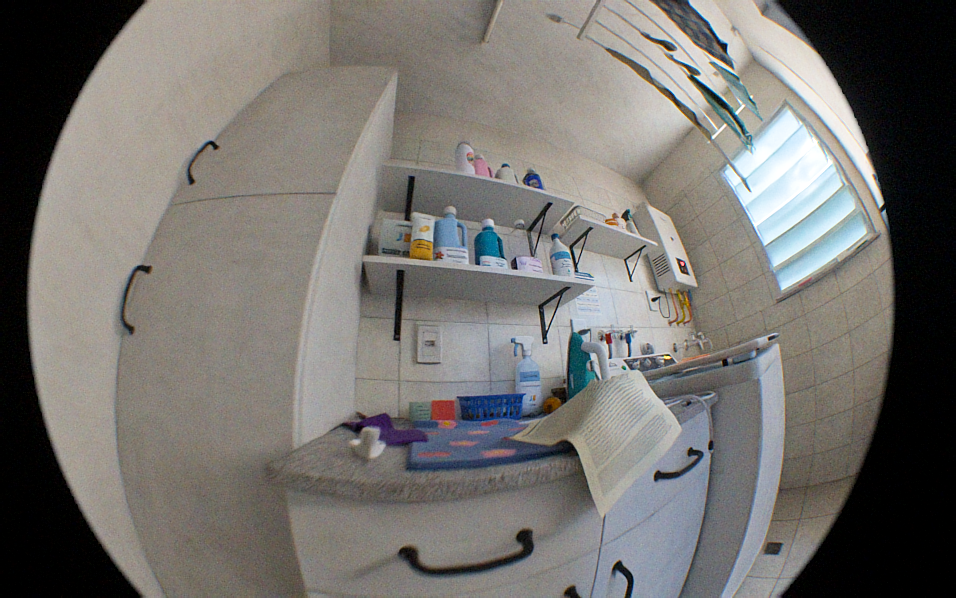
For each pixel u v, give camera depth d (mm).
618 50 735
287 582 135
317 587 112
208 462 177
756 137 548
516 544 185
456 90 1146
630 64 474
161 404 170
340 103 490
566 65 923
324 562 132
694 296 1256
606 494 201
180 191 289
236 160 354
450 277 709
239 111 414
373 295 804
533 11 637
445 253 768
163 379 186
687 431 293
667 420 263
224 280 277
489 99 1205
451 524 185
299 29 450
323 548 140
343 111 477
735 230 893
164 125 166
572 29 695
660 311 1089
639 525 212
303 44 541
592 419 255
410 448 293
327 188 380
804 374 355
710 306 1119
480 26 755
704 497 248
